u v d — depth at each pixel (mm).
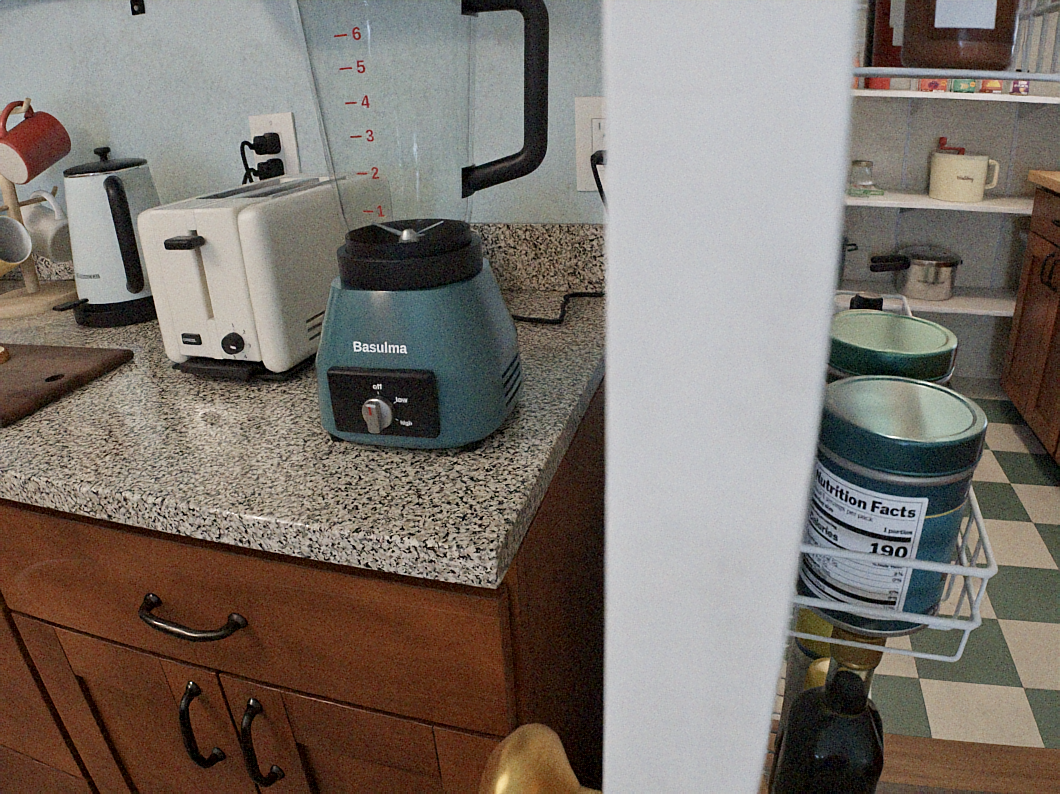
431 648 548
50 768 863
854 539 354
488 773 262
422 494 535
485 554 467
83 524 615
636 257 111
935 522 337
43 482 574
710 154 101
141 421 675
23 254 1047
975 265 2751
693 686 141
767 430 115
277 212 695
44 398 716
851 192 2600
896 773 1251
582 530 758
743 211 103
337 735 630
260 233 679
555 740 276
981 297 2638
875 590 356
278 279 705
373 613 550
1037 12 299
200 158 1116
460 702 564
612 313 116
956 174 2401
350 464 582
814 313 105
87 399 732
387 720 600
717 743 145
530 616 569
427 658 554
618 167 107
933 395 367
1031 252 2314
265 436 635
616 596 139
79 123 1154
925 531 338
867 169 2732
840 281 2699
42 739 831
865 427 336
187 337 746
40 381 750
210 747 705
